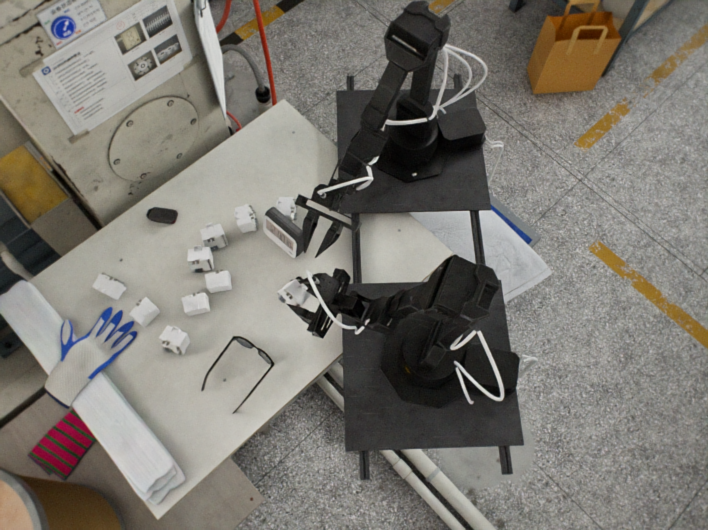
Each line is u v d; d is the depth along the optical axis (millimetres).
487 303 941
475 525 1849
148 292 1420
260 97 2368
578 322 2169
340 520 1893
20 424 1867
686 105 2566
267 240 1480
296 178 1552
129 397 1321
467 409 1297
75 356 1310
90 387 1294
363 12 2747
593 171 2426
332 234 1288
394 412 1292
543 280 2232
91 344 1347
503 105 2550
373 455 1973
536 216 2339
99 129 1322
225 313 1402
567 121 2522
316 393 2051
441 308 918
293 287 1313
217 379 1341
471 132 1520
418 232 1495
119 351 1357
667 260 2273
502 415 1293
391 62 1181
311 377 1346
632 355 2123
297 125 1618
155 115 1407
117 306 1405
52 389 1289
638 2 2266
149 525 1759
